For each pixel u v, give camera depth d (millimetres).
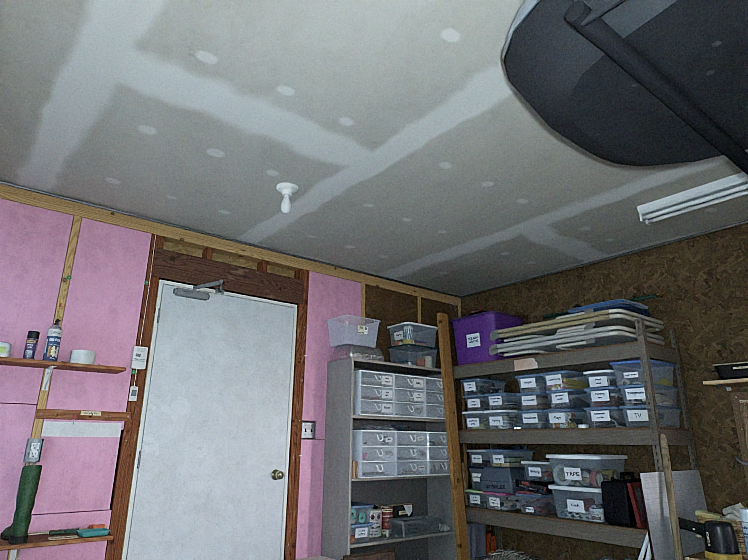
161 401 3075
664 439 2892
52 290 2856
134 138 2381
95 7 1662
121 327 3032
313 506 3530
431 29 1738
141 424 2980
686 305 3399
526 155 2492
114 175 2715
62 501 2671
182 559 2955
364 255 3844
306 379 3715
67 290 2900
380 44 1805
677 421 3179
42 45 1824
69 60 1895
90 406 2844
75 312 2901
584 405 3486
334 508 3454
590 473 3252
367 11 1668
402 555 3870
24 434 2635
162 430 3042
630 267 3736
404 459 3667
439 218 3199
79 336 2887
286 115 2202
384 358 4220
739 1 891
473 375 4023
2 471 2548
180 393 3153
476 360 4094
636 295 3664
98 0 1635
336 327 3930
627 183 2749
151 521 2901
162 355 3137
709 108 1174
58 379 2780
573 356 3412
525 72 1187
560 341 3312
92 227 3056
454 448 3907
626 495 3004
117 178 2746
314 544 3473
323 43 1803
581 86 1105
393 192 2872
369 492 3815
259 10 1668
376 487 3862
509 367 3782
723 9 907
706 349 3260
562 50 1059
